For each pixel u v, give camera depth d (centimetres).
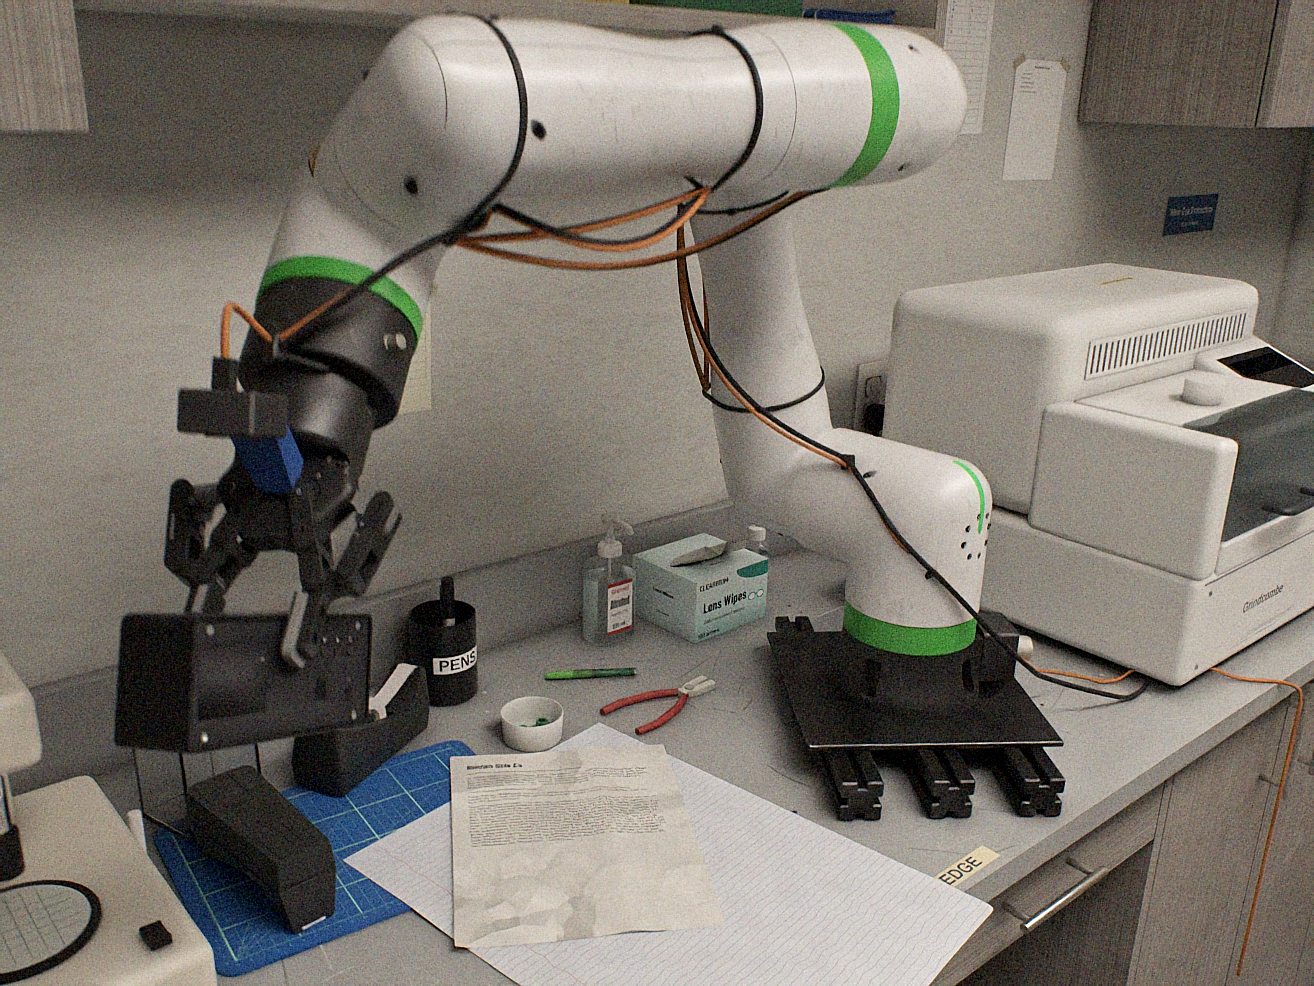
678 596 143.8
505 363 134.0
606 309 141.3
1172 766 122.9
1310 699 144.5
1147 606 132.7
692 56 78.3
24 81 69.3
